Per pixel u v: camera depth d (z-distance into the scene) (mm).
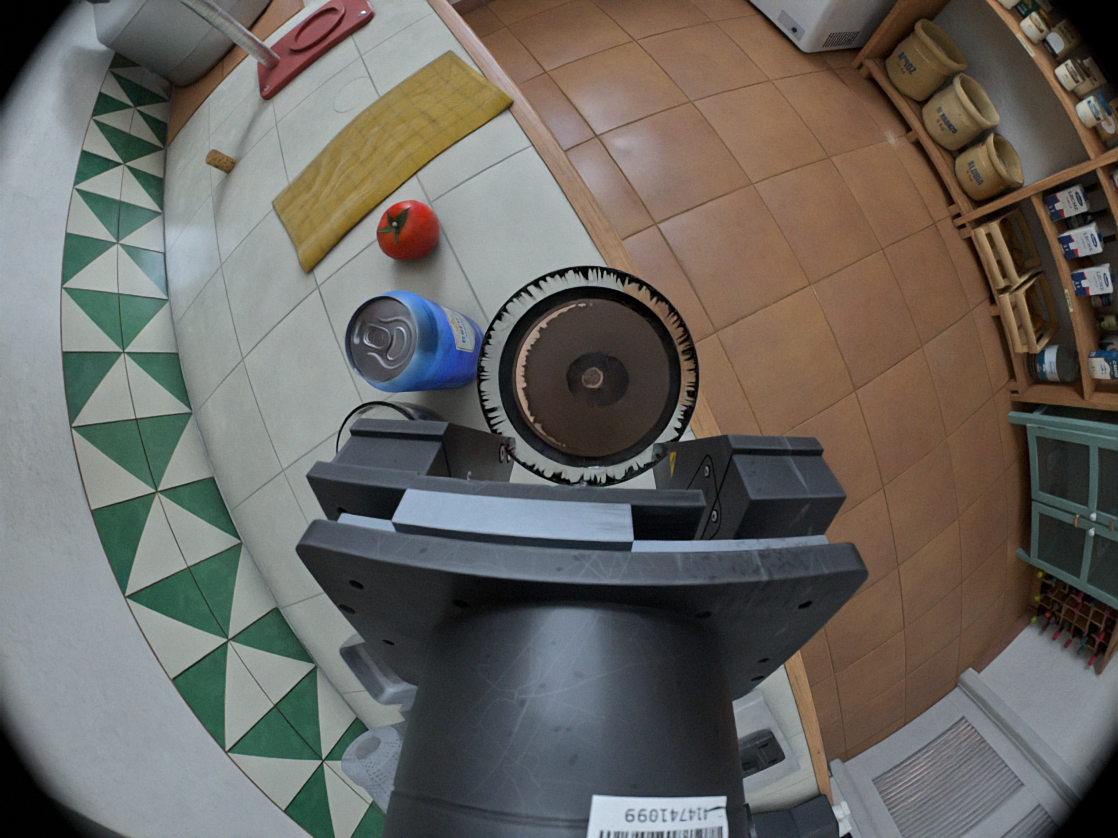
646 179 1109
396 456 78
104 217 245
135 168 297
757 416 1143
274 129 331
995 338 967
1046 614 780
